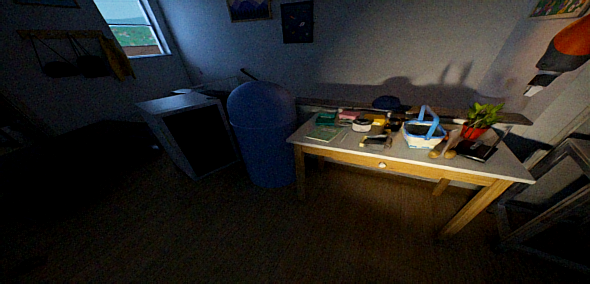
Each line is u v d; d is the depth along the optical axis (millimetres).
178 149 1515
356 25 1935
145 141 2252
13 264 1164
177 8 2570
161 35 2811
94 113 2370
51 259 1181
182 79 3233
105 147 2161
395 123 1095
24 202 1342
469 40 1691
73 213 1501
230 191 1645
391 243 1179
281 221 1354
